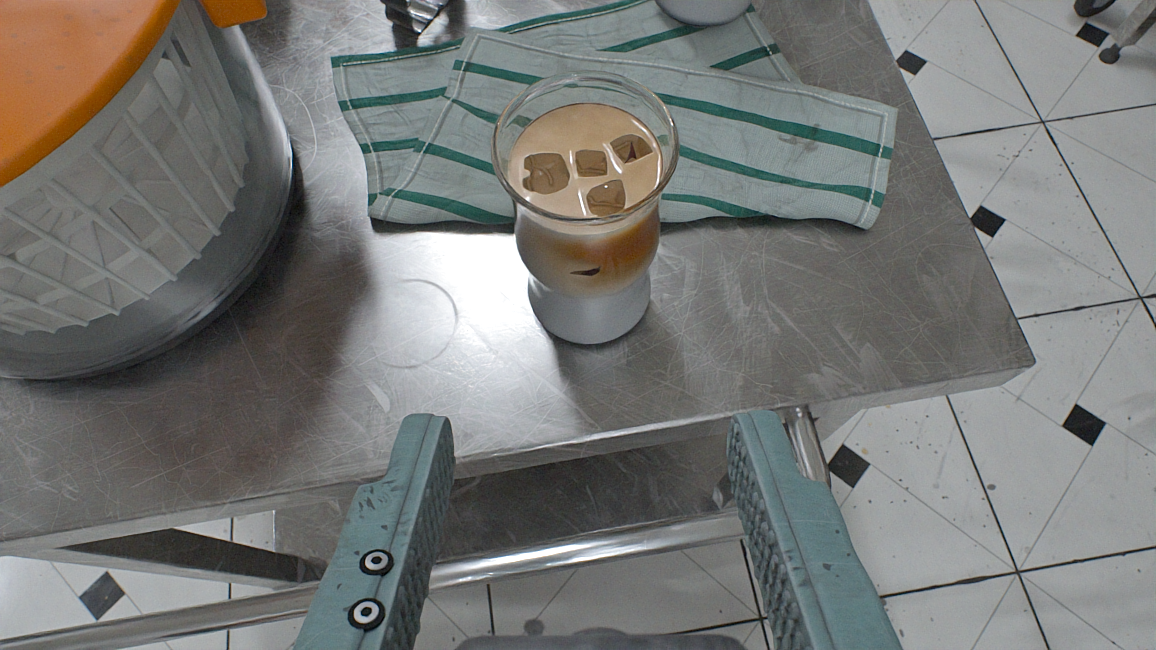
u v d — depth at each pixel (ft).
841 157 1.447
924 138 1.473
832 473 4.055
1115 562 3.810
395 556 0.413
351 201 1.456
